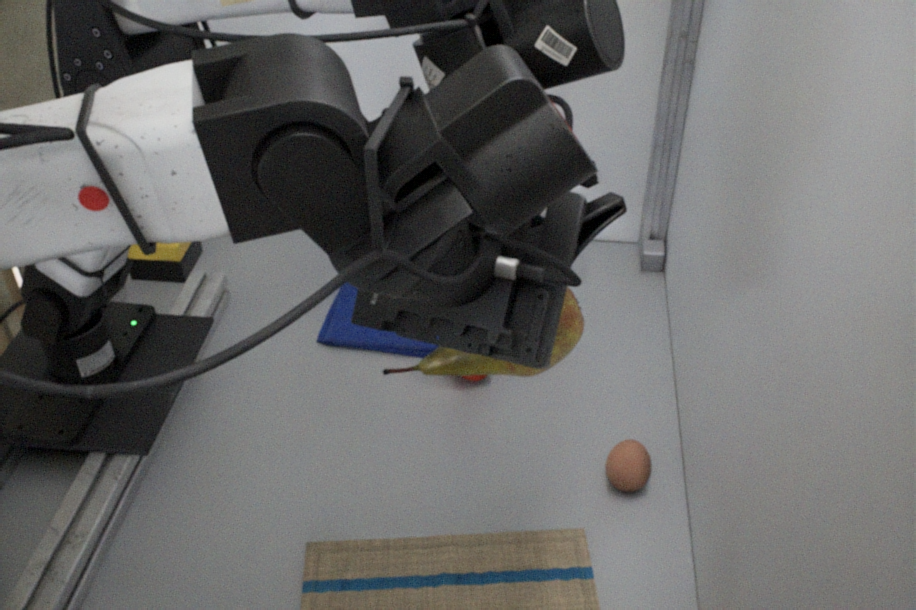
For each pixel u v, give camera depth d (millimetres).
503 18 535
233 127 358
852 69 469
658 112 1059
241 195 376
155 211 377
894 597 373
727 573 681
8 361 957
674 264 1066
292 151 362
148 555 827
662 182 1116
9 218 371
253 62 387
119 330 979
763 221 640
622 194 1159
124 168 365
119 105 372
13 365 953
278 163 364
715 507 741
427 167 414
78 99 381
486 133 401
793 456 529
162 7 615
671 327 1056
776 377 578
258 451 923
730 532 680
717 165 832
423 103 415
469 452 921
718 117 843
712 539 744
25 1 1628
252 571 814
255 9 594
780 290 582
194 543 837
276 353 1036
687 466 886
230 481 893
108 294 869
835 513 450
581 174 414
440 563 817
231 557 825
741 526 646
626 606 785
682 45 1011
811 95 541
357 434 940
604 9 541
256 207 381
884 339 401
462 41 556
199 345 976
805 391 514
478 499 875
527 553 826
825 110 511
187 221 379
